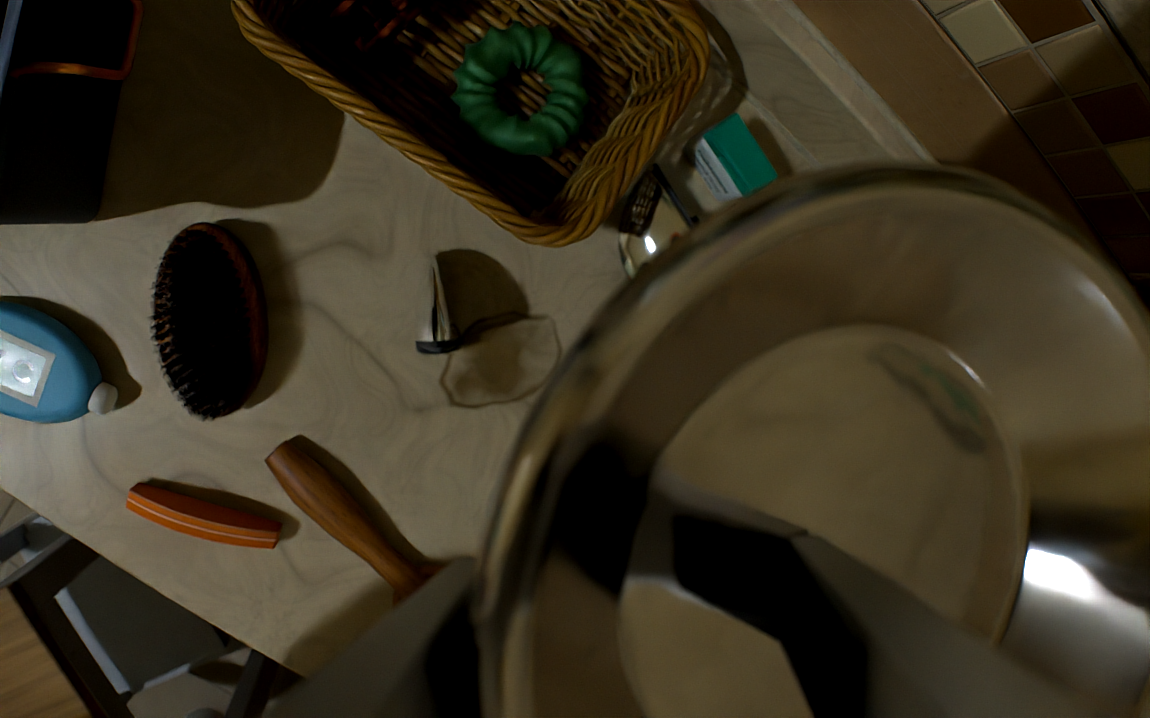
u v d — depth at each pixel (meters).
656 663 0.089
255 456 0.364
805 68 0.339
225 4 0.328
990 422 0.100
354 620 0.389
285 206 0.351
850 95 0.342
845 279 0.083
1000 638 0.102
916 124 0.341
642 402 0.074
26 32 0.217
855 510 0.095
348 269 0.363
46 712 0.532
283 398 0.364
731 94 0.399
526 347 0.391
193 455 0.356
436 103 0.354
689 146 0.383
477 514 0.398
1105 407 0.090
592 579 0.080
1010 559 0.102
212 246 0.317
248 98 0.338
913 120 0.340
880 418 0.095
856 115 0.346
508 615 0.066
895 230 0.077
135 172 0.330
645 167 0.393
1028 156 0.301
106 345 0.338
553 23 0.364
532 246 0.384
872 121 0.347
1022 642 0.100
